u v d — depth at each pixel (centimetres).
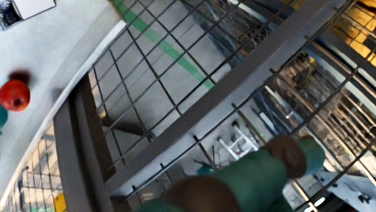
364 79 25.9
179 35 157.5
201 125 18.8
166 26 145.1
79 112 30.0
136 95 182.7
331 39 29.1
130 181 20.4
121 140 165.5
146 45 148.9
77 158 25.1
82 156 26.0
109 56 138.9
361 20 43.5
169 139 19.1
